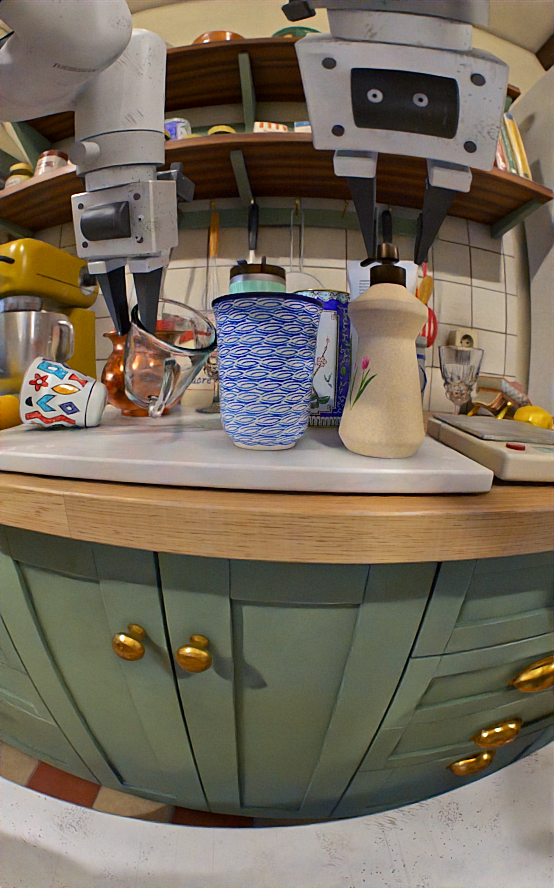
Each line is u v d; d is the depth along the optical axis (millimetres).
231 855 97
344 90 90
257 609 286
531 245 624
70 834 88
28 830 77
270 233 730
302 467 231
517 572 261
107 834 97
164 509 218
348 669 288
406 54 64
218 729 327
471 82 64
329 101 98
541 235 572
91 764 405
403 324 234
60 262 535
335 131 111
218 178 613
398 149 112
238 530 217
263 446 272
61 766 436
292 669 301
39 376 311
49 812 99
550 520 200
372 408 249
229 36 412
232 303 239
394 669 285
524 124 458
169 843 101
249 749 346
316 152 499
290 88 569
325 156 510
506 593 267
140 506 219
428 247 172
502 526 203
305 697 311
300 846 104
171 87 545
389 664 284
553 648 273
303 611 283
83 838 88
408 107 82
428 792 380
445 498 228
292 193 683
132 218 220
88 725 371
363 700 298
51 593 307
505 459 243
